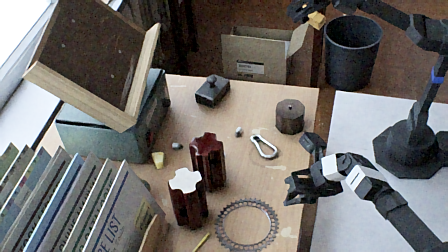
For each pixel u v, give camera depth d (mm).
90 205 1128
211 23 3163
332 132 1673
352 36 2709
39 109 1648
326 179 1095
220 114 1581
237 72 2744
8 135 1576
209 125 1552
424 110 1441
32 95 1697
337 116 1721
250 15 3196
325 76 2735
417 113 1448
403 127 1558
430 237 899
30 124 1603
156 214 1237
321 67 2815
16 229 1077
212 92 1594
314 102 1592
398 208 953
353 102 1762
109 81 1355
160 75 1553
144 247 1168
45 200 1160
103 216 1102
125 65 1417
